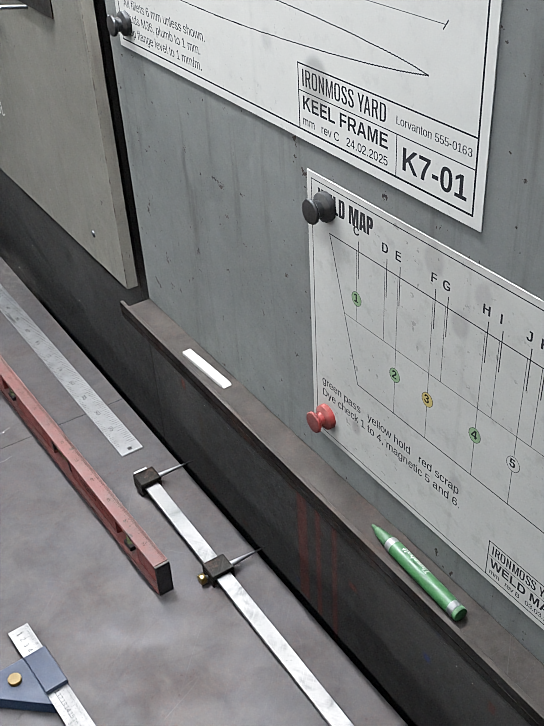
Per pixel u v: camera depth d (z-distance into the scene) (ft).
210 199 3.292
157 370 4.828
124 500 4.239
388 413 2.762
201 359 3.793
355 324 2.738
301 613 3.660
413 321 2.473
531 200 1.939
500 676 2.473
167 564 3.698
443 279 2.293
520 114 1.876
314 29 2.373
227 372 3.738
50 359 5.193
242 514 4.507
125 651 3.553
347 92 2.351
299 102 2.560
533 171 1.903
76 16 3.622
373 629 3.679
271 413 3.508
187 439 4.832
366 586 3.587
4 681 3.397
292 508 3.932
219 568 3.779
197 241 3.528
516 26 1.800
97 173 4.081
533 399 2.163
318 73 2.430
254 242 3.118
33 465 4.469
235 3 2.657
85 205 4.394
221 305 3.554
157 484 4.229
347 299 2.725
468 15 1.894
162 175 3.587
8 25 4.414
